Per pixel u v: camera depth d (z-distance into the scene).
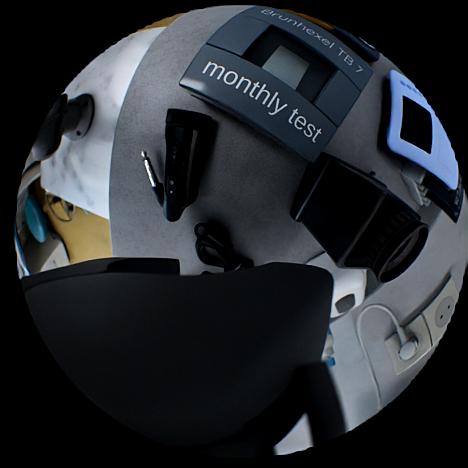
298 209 0.143
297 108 0.068
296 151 0.085
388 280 0.085
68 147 0.180
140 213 0.148
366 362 0.177
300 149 0.082
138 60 0.125
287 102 0.066
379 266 0.074
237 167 0.131
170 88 0.086
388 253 0.067
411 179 0.120
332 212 0.104
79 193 0.247
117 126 0.095
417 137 0.068
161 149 0.115
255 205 0.155
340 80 0.055
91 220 1.072
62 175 0.210
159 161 0.121
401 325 0.154
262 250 0.193
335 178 0.102
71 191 0.239
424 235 0.064
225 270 0.197
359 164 0.133
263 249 0.192
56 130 0.096
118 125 0.095
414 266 0.171
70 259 1.328
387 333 0.172
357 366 0.188
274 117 0.071
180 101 0.094
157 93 0.087
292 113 0.070
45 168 0.177
